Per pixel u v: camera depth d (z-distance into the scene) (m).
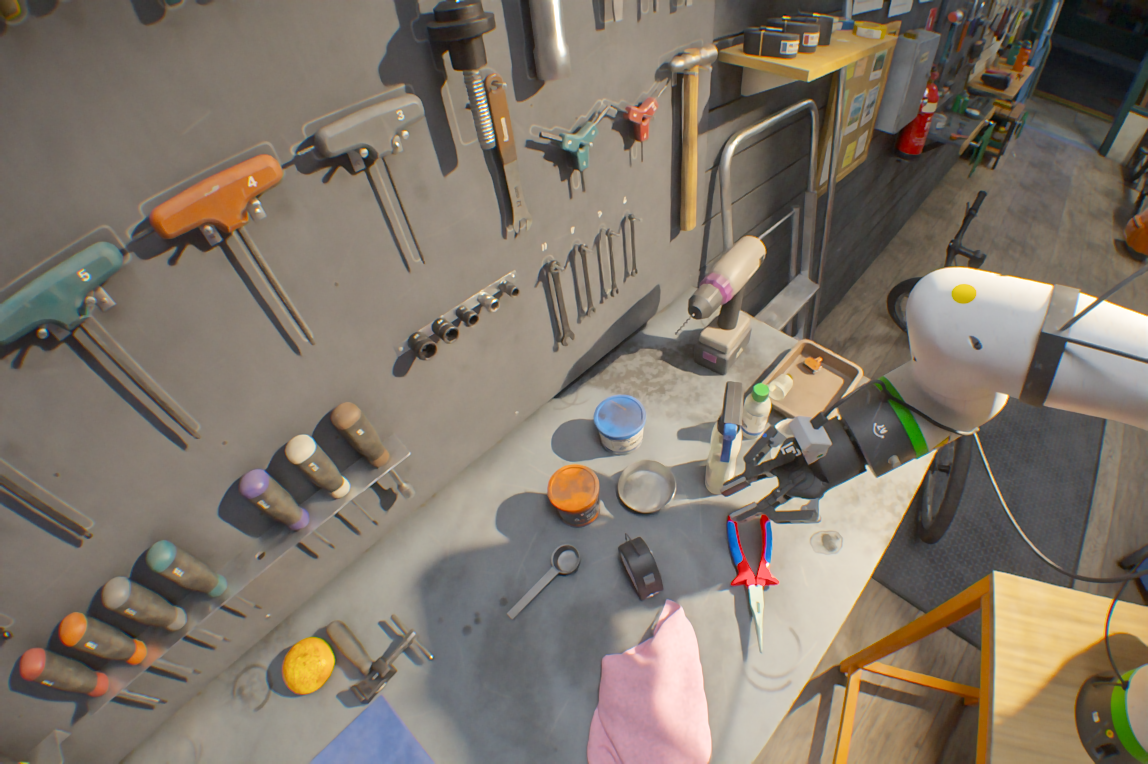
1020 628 0.628
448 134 0.465
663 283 0.948
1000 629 0.631
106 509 0.347
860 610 1.434
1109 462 1.723
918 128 1.691
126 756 0.451
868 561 0.657
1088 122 4.579
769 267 1.406
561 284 0.721
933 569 1.500
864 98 1.318
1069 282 2.535
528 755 0.508
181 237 0.320
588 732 0.526
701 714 0.528
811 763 1.156
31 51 0.186
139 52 0.239
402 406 0.596
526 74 0.495
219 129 0.307
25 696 0.312
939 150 2.750
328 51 0.339
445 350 0.608
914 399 0.489
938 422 0.481
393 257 0.488
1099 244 2.826
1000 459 1.766
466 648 0.592
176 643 0.414
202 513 0.433
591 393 0.880
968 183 3.342
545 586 0.650
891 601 1.445
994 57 2.844
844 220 1.790
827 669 1.324
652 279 0.910
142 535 0.385
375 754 0.498
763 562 0.643
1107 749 0.482
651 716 0.517
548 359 0.787
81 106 0.226
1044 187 3.360
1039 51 3.508
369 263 0.469
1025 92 3.967
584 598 0.638
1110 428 1.836
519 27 0.458
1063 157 3.805
